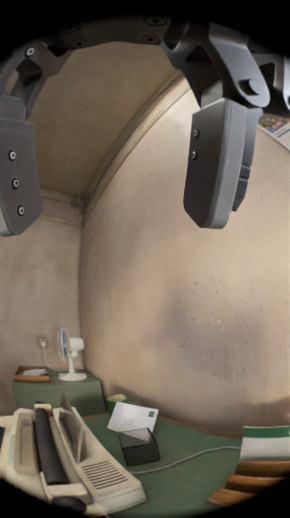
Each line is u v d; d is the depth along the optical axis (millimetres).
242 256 343
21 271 1213
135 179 873
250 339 288
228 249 378
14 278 1145
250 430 100
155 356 536
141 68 522
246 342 294
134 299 700
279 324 239
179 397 403
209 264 422
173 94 672
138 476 106
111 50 303
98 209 1396
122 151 1209
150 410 342
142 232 722
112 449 207
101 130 1098
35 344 1052
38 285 1282
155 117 783
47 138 1002
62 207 1758
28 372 773
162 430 298
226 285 370
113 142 1255
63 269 1506
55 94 595
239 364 291
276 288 261
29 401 513
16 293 1114
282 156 230
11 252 1195
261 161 287
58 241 1578
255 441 81
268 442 64
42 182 1488
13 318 1014
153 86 709
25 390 538
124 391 663
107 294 942
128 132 1146
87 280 1327
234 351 313
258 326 280
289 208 239
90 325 1149
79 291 1528
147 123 908
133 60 434
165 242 586
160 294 569
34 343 1051
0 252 1113
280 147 227
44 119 795
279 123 197
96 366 991
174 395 422
